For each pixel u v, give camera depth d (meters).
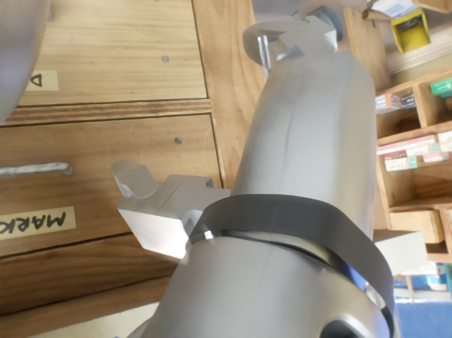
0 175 0.286
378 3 1.298
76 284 0.329
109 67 0.370
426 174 1.466
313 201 0.076
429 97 1.263
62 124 0.345
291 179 0.084
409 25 1.647
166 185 0.132
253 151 0.095
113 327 0.254
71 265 0.330
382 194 1.339
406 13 1.447
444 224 1.172
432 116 1.246
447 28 1.803
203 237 0.104
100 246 0.342
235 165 0.408
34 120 0.336
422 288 2.105
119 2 0.385
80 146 0.348
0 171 0.286
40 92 0.341
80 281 0.331
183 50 0.405
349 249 0.071
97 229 0.343
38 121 0.337
